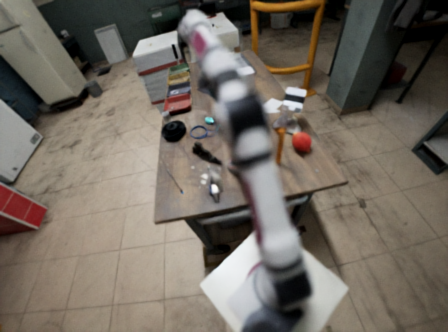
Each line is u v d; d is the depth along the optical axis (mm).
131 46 4445
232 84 256
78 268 1398
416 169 1457
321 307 495
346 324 953
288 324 350
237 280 579
